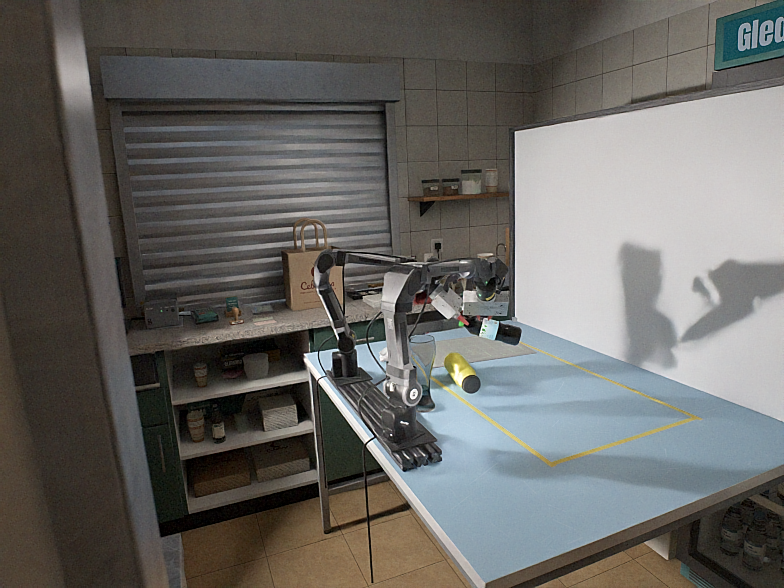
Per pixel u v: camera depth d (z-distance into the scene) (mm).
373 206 2916
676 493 1080
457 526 1018
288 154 2709
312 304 2550
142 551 319
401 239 3064
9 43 244
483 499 1101
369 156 2863
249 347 2663
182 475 2247
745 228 1393
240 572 2054
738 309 1440
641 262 1741
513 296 2458
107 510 298
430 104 2989
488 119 3148
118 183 2377
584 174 1940
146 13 2374
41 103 253
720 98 1412
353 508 2445
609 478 1150
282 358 2688
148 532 357
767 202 1329
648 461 1209
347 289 2826
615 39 2587
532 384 1704
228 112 2569
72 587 298
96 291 286
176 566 816
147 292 2515
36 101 252
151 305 2268
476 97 3092
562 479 1158
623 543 1002
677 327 1637
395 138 2852
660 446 1272
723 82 1489
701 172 1495
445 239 3175
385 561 2084
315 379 2124
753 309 1399
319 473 2204
